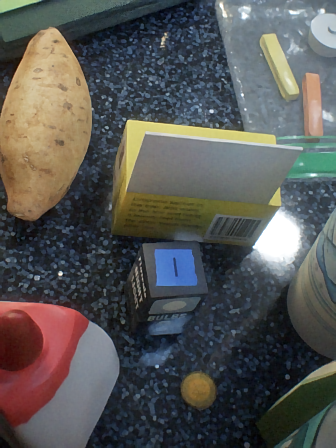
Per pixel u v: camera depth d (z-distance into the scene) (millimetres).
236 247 516
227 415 461
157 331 472
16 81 497
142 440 446
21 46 545
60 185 486
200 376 468
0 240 491
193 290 433
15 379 385
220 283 502
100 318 477
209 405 460
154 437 448
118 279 492
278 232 527
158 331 473
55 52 503
